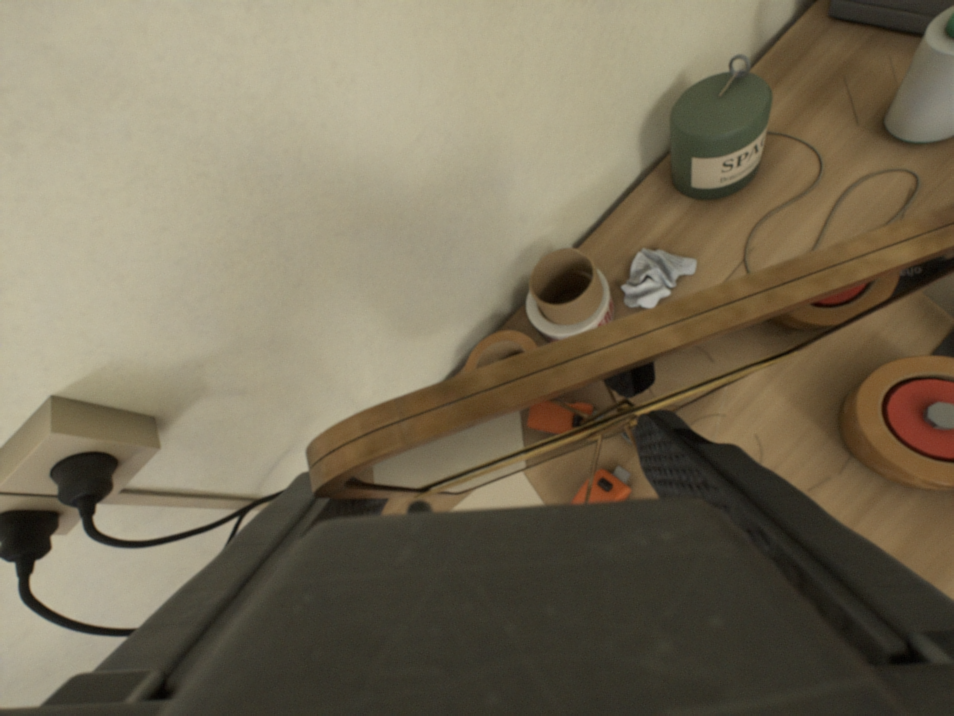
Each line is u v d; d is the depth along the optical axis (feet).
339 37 0.965
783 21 2.002
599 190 1.914
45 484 1.031
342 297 1.403
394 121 1.157
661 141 1.981
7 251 0.841
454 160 1.350
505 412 0.209
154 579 1.662
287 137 1.022
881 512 1.184
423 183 1.331
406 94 1.133
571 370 0.207
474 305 1.860
